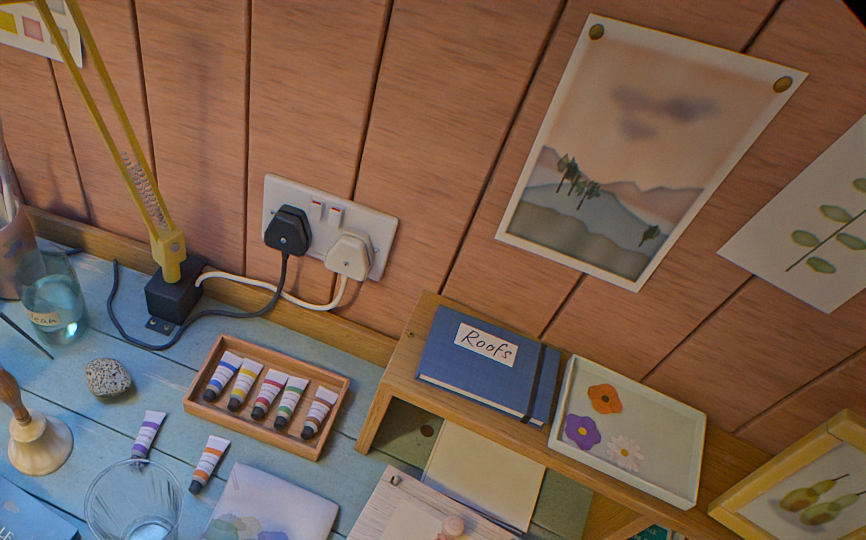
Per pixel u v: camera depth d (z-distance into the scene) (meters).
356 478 0.696
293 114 0.512
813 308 0.425
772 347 0.471
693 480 0.516
